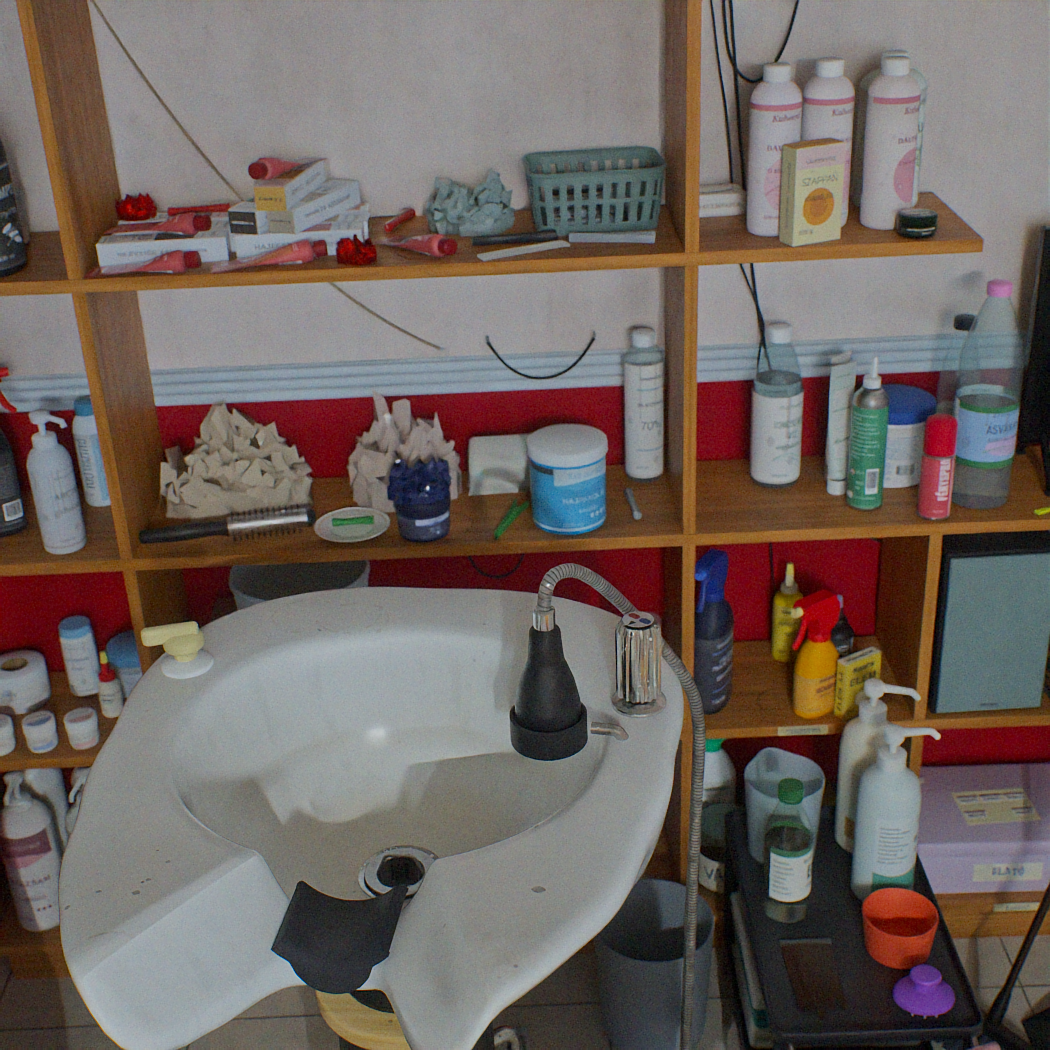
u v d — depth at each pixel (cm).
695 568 214.6
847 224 198.0
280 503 216.5
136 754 139.2
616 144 209.8
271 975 121.4
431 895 121.6
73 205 187.5
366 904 127.4
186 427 228.1
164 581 224.9
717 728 222.3
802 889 204.3
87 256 192.5
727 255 189.6
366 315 220.5
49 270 194.0
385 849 152.0
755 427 216.8
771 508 213.8
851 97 189.0
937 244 189.4
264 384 223.9
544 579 133.3
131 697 148.5
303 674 156.5
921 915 202.4
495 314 220.8
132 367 212.1
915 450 215.6
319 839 152.7
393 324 220.3
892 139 189.1
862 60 205.3
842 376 209.7
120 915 116.0
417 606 162.2
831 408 211.0
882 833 202.6
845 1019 190.6
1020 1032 226.7
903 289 220.1
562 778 149.8
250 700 153.2
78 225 189.2
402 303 219.8
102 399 197.1
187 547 210.4
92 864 124.0
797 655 237.9
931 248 189.6
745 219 202.5
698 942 228.6
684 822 230.0
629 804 129.1
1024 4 202.4
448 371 224.0
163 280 189.9
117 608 242.2
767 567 240.7
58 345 221.9
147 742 140.9
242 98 206.2
